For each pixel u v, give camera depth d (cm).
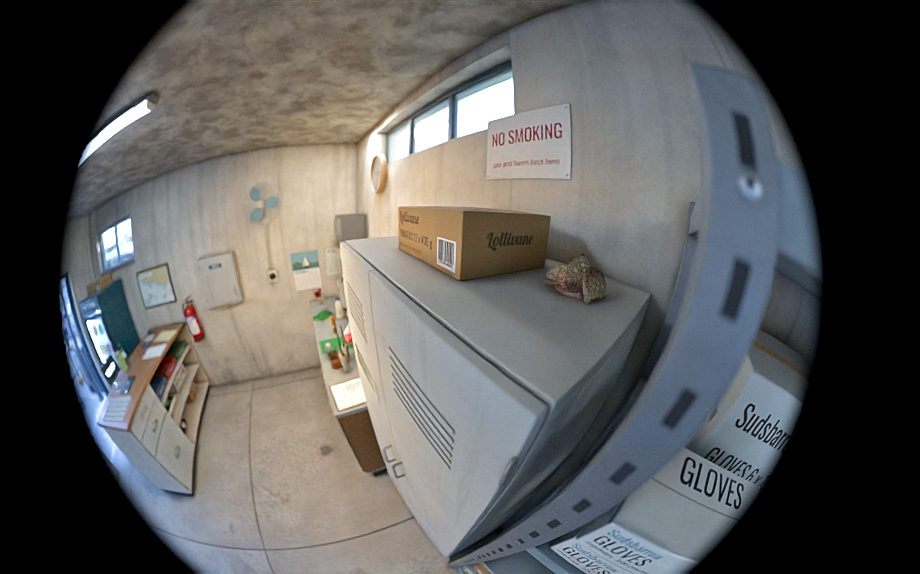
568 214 51.0
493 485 19.2
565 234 53.0
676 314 28.7
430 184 102.7
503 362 19.3
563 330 24.2
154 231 104.5
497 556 17.7
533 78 46.0
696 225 9.7
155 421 53.0
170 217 115.5
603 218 43.3
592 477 8.0
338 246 210.4
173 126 45.2
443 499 36.1
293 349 237.0
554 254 56.9
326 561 57.5
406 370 35.2
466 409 21.5
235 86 49.4
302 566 45.9
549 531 10.1
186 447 77.1
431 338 25.4
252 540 46.9
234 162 145.1
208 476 77.1
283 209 191.4
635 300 32.1
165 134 45.5
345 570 54.7
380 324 43.7
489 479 19.7
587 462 21.3
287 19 25.5
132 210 74.1
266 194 165.4
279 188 182.2
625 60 23.2
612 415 44.4
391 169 139.6
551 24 31.9
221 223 156.6
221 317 177.8
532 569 19.4
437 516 46.5
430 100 100.5
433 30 47.6
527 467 20.2
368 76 79.2
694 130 18.5
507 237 41.3
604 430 46.1
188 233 135.0
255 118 91.7
